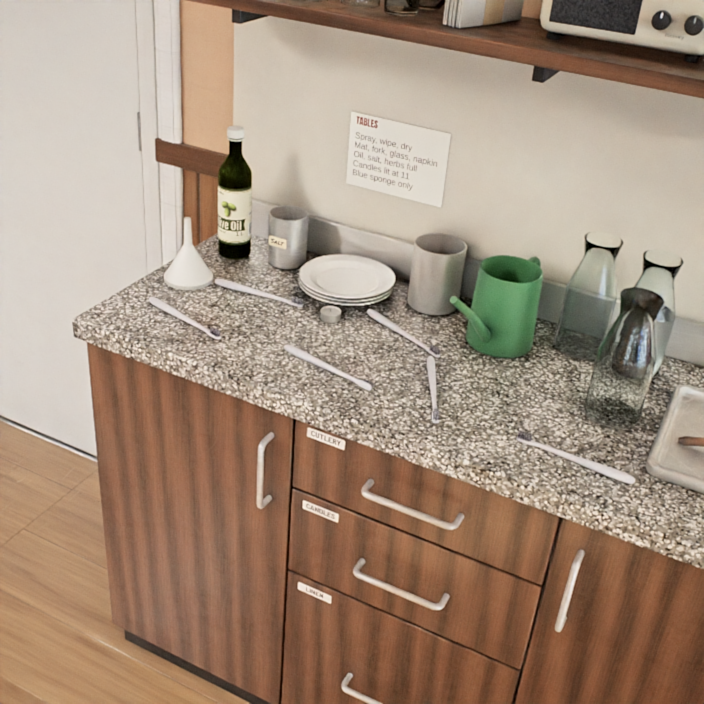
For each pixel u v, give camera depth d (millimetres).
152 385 1660
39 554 2377
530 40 1398
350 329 1693
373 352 1628
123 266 2323
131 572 1954
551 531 1387
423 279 1728
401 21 1448
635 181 1589
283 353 1604
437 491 1457
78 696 2018
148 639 2040
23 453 2724
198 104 1983
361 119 1779
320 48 1755
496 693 1598
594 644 1445
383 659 1698
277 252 1865
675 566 1311
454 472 1398
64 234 2371
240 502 1689
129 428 1744
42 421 2774
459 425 1456
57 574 2322
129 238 2270
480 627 1545
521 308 1594
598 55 1345
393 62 1699
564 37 1436
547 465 1384
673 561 1309
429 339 1682
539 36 1428
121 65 2047
